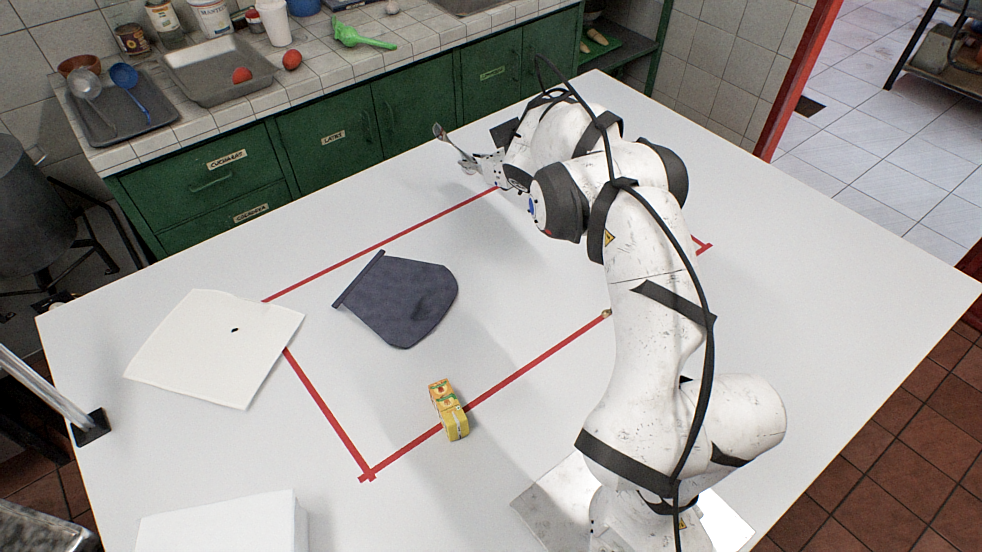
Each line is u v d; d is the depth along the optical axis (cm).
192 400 108.7
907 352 114.7
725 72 249.5
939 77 305.2
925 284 126.8
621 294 64.0
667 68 273.5
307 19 188.7
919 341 116.5
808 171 273.5
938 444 180.1
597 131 73.4
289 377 112.0
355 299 121.8
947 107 311.0
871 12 391.7
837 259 132.1
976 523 163.8
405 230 139.6
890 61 345.4
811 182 267.9
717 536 90.5
